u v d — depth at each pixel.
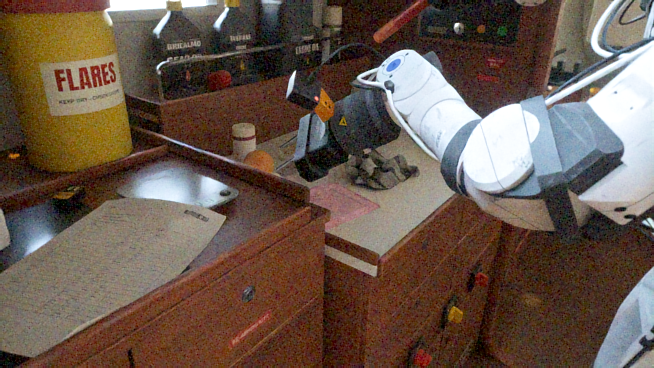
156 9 1.131
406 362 1.044
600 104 0.331
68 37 0.744
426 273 0.987
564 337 1.802
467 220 1.136
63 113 0.782
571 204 0.344
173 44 1.060
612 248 2.406
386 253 0.749
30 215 0.681
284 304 0.714
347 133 0.644
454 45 1.420
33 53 0.735
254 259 0.605
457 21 1.353
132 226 0.655
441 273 1.077
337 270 0.800
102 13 0.800
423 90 0.532
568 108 0.342
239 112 1.155
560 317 1.908
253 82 1.172
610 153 0.309
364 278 0.770
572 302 1.998
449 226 1.030
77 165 0.824
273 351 0.725
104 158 0.848
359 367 0.852
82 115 0.797
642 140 0.305
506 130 0.372
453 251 1.109
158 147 0.900
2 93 0.913
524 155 0.346
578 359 1.699
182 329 0.548
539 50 1.269
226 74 1.164
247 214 0.709
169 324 0.529
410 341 1.026
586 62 4.142
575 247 2.406
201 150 0.874
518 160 0.349
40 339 0.456
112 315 0.457
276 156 1.170
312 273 0.757
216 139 1.118
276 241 0.635
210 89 1.175
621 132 0.312
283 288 0.700
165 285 0.503
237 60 1.235
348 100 0.648
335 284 0.815
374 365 0.881
